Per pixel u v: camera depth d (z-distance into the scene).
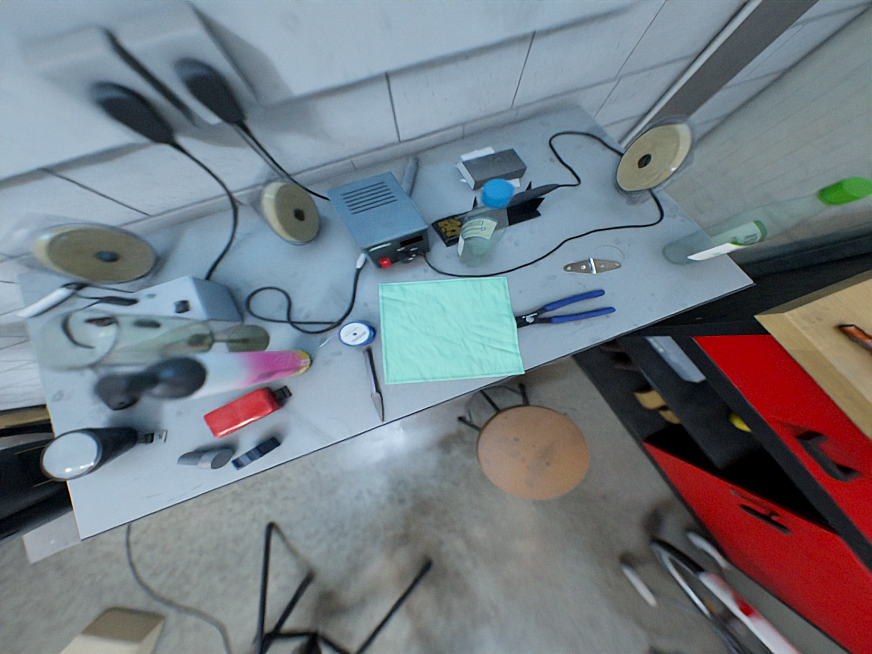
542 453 0.633
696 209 0.965
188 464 0.315
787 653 0.604
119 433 0.319
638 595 0.986
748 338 0.454
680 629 0.961
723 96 0.645
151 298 0.319
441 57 0.325
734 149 0.791
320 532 1.042
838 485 0.458
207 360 0.206
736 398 0.541
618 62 0.429
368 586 0.999
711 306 0.632
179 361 0.190
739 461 0.753
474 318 0.374
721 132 0.794
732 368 0.511
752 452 0.758
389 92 0.347
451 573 1.007
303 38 0.250
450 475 1.087
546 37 0.347
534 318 0.363
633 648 0.949
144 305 0.318
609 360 1.086
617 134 0.644
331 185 0.431
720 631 0.749
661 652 0.946
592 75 0.436
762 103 0.695
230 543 1.035
